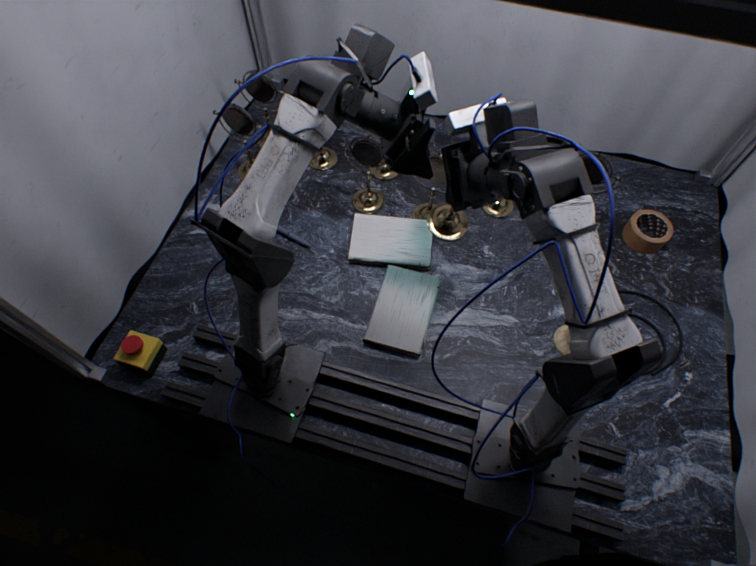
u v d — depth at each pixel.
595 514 0.908
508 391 1.048
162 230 1.217
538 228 0.584
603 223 1.272
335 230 1.246
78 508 1.668
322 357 1.040
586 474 0.940
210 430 1.801
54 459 1.743
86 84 0.888
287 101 0.633
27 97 0.773
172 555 1.605
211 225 0.644
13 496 1.683
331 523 1.658
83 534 1.630
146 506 1.674
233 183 1.316
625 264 1.211
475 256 1.215
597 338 0.550
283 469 1.740
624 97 1.239
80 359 0.988
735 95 1.160
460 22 1.207
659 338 1.115
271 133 0.638
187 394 1.008
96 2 0.857
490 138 0.636
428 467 0.941
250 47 1.395
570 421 0.702
